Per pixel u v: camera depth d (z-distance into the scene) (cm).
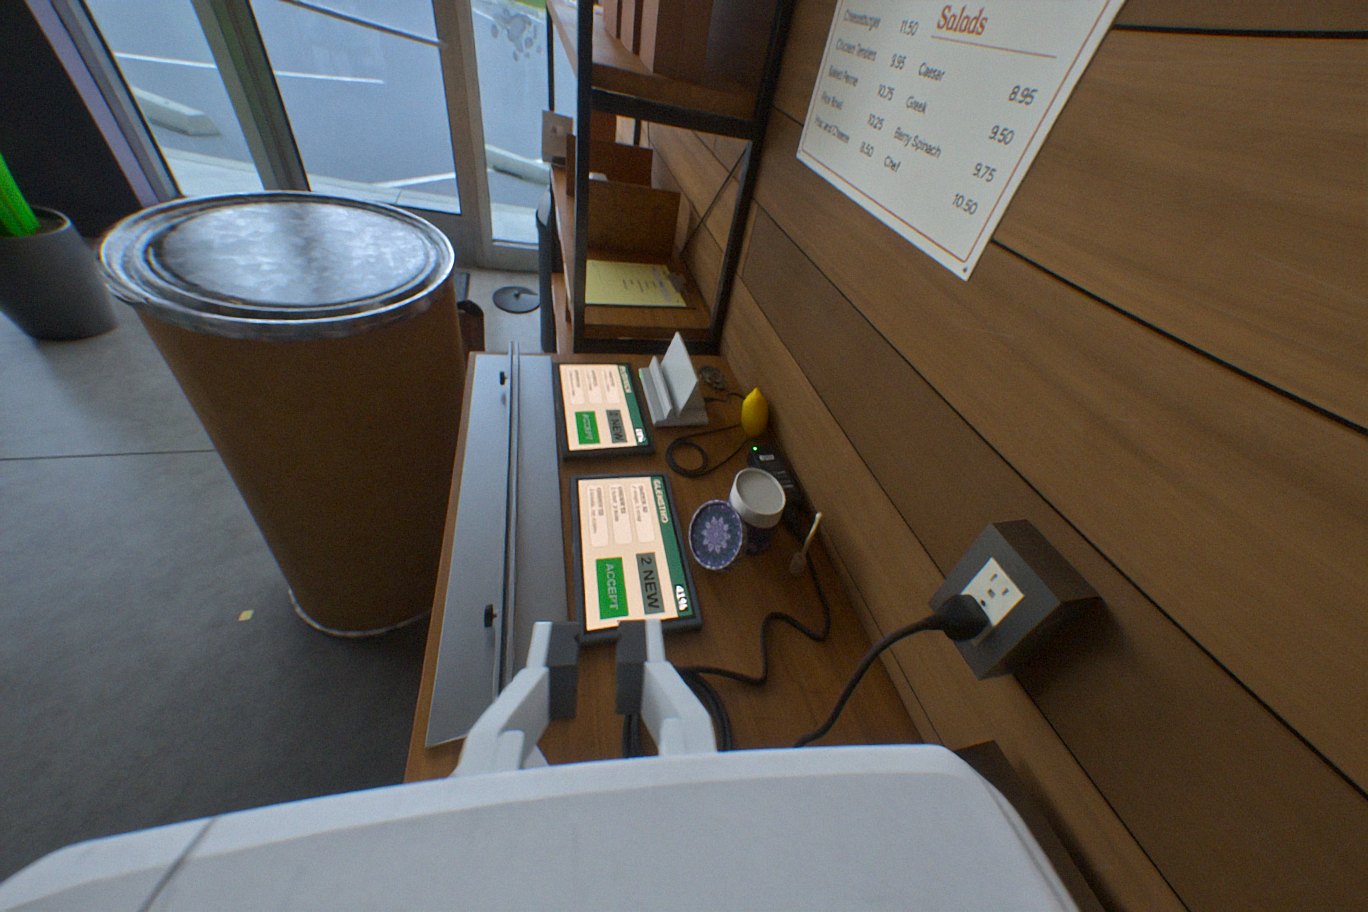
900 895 9.1
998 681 48.6
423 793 9.6
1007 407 46.5
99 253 90.2
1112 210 39.0
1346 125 30.0
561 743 49.7
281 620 140.7
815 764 10.9
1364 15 29.8
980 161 48.8
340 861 8.6
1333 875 31.6
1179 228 35.6
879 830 9.9
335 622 137.1
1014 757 47.7
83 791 113.2
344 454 106.2
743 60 99.7
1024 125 44.9
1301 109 31.3
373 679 133.9
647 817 9.5
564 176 173.5
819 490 76.1
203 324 84.9
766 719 55.5
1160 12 37.0
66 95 221.1
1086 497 40.8
